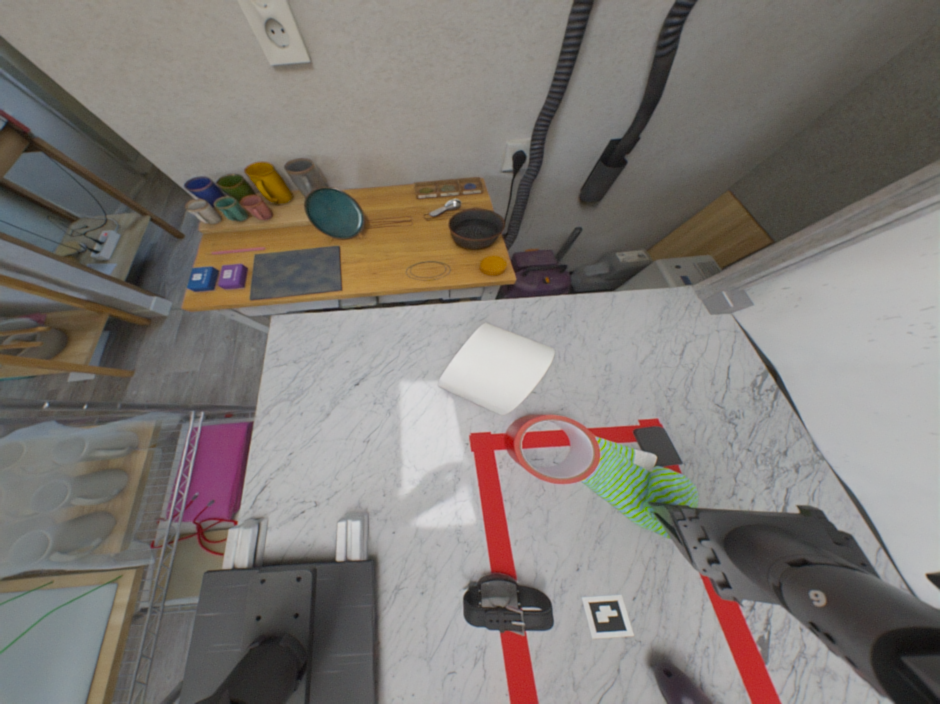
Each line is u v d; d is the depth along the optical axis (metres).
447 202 0.726
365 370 0.402
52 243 1.456
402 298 0.731
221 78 0.521
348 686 0.243
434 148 0.696
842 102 0.659
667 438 0.345
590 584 0.294
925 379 0.263
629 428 0.357
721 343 0.401
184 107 0.562
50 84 1.553
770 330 0.378
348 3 0.441
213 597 0.272
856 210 0.264
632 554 0.303
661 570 0.296
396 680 0.269
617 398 0.373
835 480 0.325
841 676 0.260
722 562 0.193
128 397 1.323
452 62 0.527
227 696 0.191
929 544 0.271
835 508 0.314
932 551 0.270
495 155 0.730
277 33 0.464
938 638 0.101
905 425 0.275
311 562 0.310
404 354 0.411
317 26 0.464
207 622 0.264
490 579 0.287
